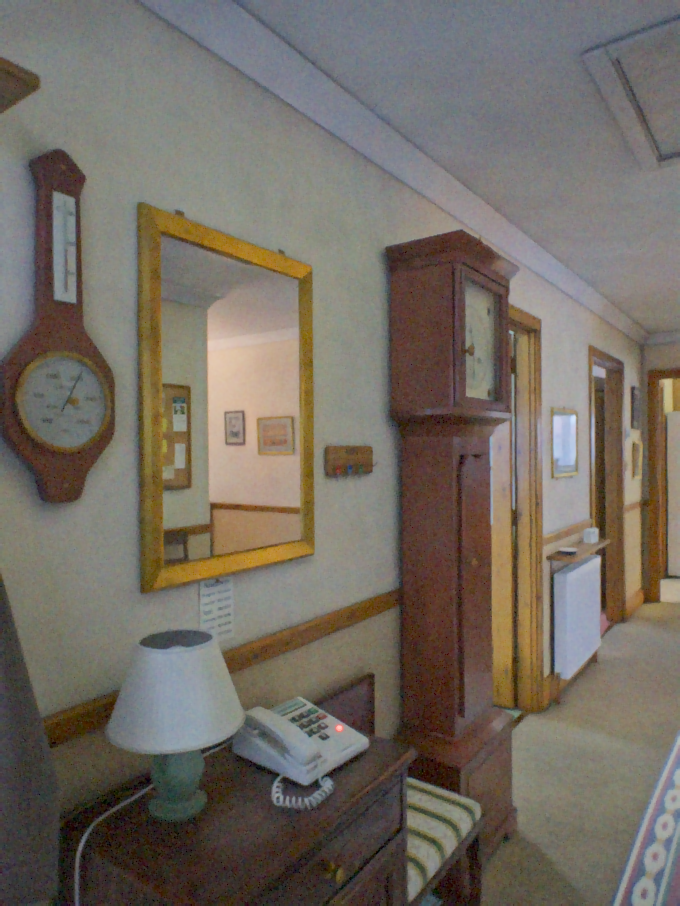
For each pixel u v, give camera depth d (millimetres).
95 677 1199
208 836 1054
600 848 2167
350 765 1287
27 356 1065
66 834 1083
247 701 1533
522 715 3244
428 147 2091
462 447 2052
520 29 1505
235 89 1512
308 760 1221
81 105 1182
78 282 1142
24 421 1050
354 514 1916
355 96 1785
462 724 2041
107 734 1082
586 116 1903
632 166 2245
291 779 1234
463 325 1949
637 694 3514
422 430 2046
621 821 2323
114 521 1235
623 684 3664
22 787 779
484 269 2076
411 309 2009
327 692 1797
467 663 2034
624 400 4973
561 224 2822
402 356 2030
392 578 2097
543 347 3399
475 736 2059
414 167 2157
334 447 1808
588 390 4157
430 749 1991
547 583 3431
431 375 1968
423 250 1964
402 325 2029
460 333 1920
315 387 1761
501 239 2851
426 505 2052
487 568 2173
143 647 1090
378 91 1761
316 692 1756
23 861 754
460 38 1537
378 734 2018
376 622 2012
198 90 1417
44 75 1123
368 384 1983
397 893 1324
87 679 1186
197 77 1414
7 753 779
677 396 7113
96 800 1152
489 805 2087
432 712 2045
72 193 1133
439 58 1615
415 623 2080
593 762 2759
